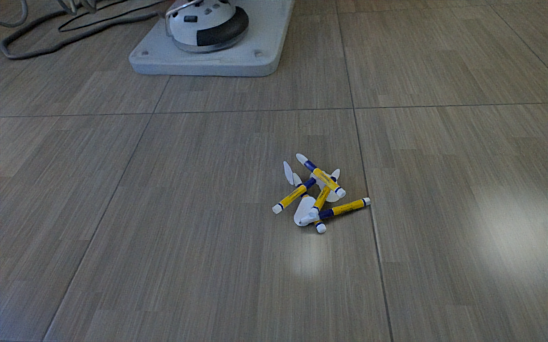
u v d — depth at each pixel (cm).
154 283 41.4
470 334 34.7
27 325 39.1
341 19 87.3
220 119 62.7
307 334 36.0
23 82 77.9
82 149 59.9
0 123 67.4
